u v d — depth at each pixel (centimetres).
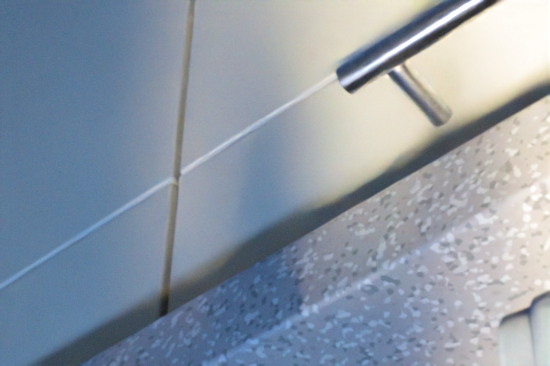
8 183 75.9
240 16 69.8
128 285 59.8
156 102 69.9
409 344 44.0
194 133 64.9
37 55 85.9
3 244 71.2
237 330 44.9
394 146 53.0
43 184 72.7
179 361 46.0
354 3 62.6
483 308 42.9
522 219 40.4
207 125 64.5
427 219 41.9
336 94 58.4
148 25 77.0
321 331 43.7
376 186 52.1
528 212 40.2
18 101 82.9
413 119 53.3
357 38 60.3
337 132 56.4
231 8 71.1
